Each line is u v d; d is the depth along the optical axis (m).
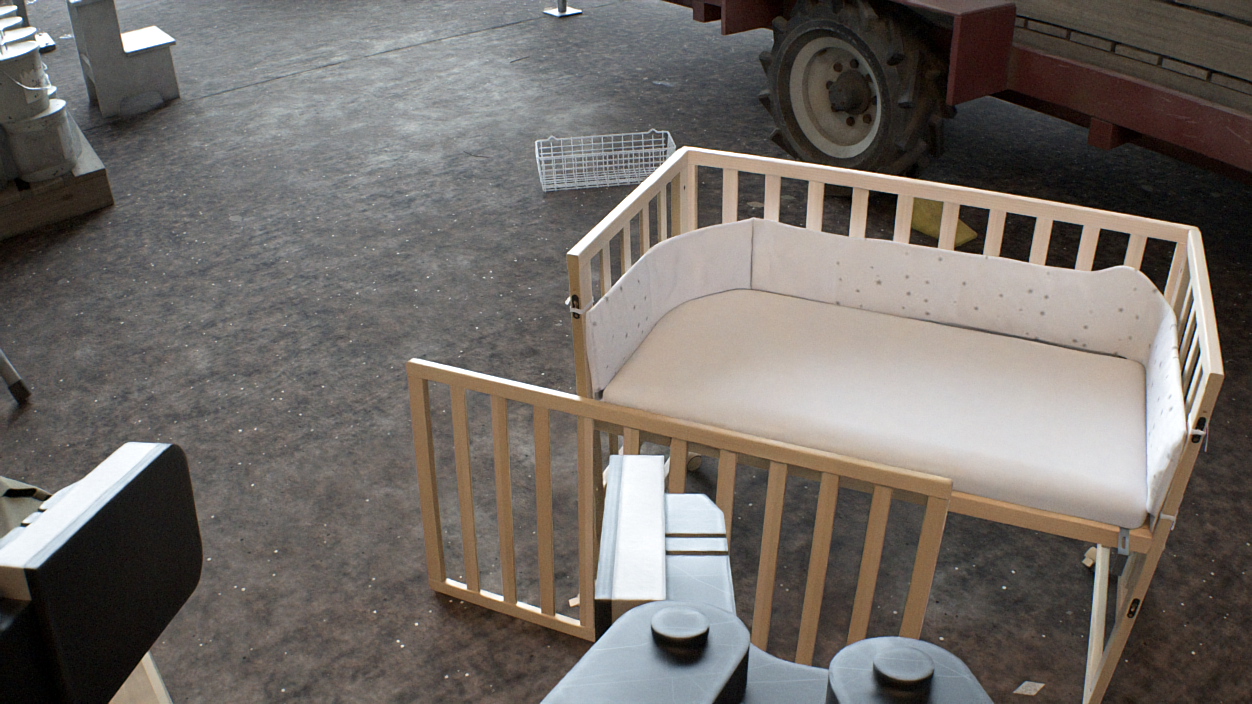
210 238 2.746
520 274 2.500
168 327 2.326
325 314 2.357
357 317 2.340
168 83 3.893
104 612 0.107
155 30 3.997
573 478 1.828
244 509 1.761
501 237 2.682
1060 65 2.305
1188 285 1.264
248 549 1.672
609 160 3.036
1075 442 1.192
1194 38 2.043
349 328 2.298
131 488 0.115
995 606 1.527
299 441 1.934
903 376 1.324
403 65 4.142
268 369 2.157
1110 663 1.212
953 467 1.176
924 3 2.297
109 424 1.989
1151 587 1.538
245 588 1.592
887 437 1.216
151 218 2.889
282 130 3.504
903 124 2.525
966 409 1.257
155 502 0.121
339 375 2.131
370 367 2.156
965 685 0.078
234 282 2.512
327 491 1.804
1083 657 1.426
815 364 1.354
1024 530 1.671
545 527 1.438
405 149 3.276
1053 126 3.381
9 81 2.682
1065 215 1.321
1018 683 1.394
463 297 2.408
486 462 1.871
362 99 3.765
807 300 1.509
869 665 0.081
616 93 3.706
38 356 2.228
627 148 3.216
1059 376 1.314
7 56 2.668
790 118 2.854
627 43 4.309
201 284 2.510
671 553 0.110
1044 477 1.144
